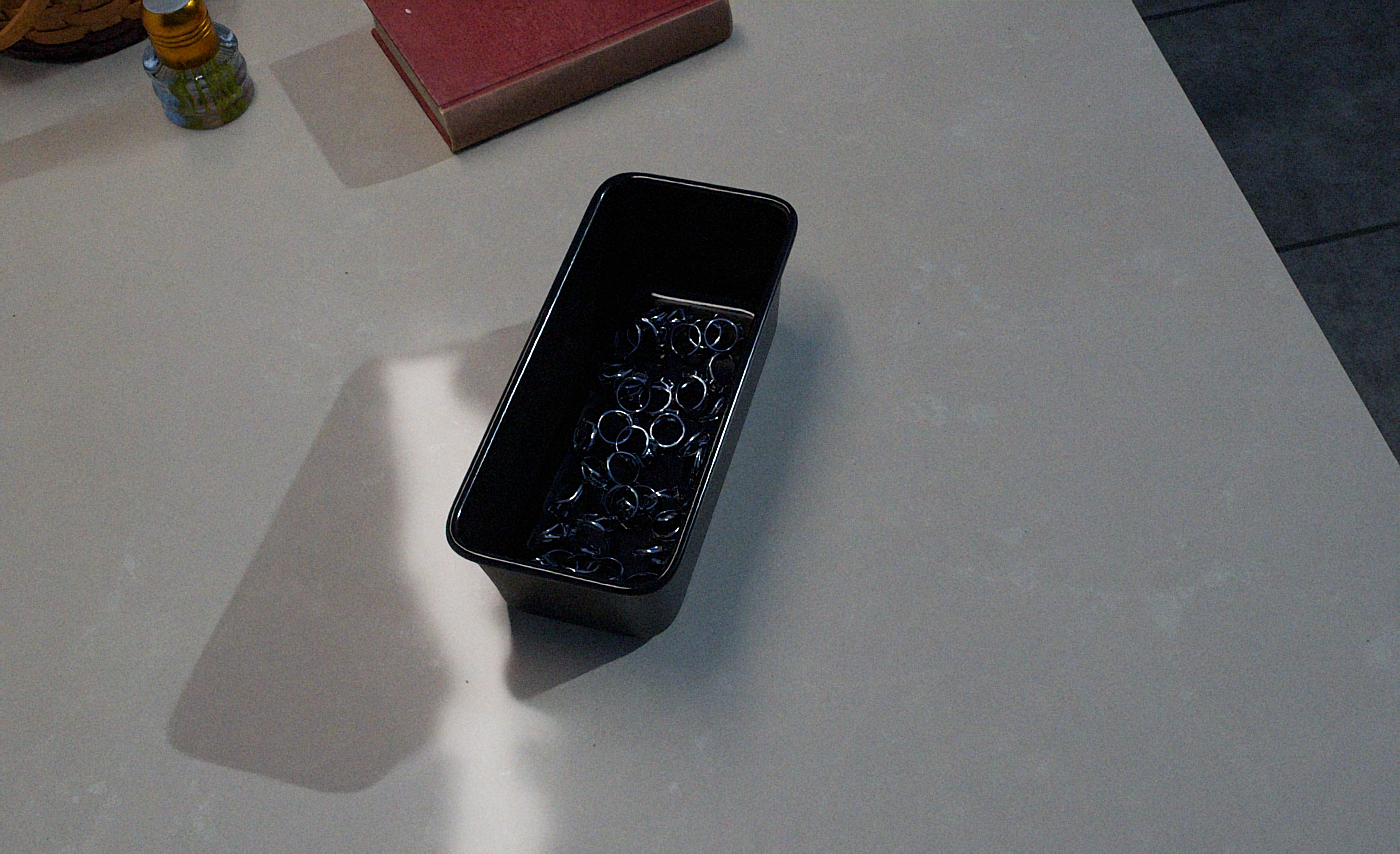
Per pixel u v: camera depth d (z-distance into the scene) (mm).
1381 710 732
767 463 830
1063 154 951
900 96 987
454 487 831
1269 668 748
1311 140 2079
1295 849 696
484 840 717
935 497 813
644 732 744
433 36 989
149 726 758
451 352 884
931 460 826
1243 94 2135
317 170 974
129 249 943
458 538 720
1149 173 939
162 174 979
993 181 941
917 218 927
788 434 840
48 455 856
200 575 807
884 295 893
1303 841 698
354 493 832
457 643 776
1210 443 824
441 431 853
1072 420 837
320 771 740
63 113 1016
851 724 741
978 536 798
